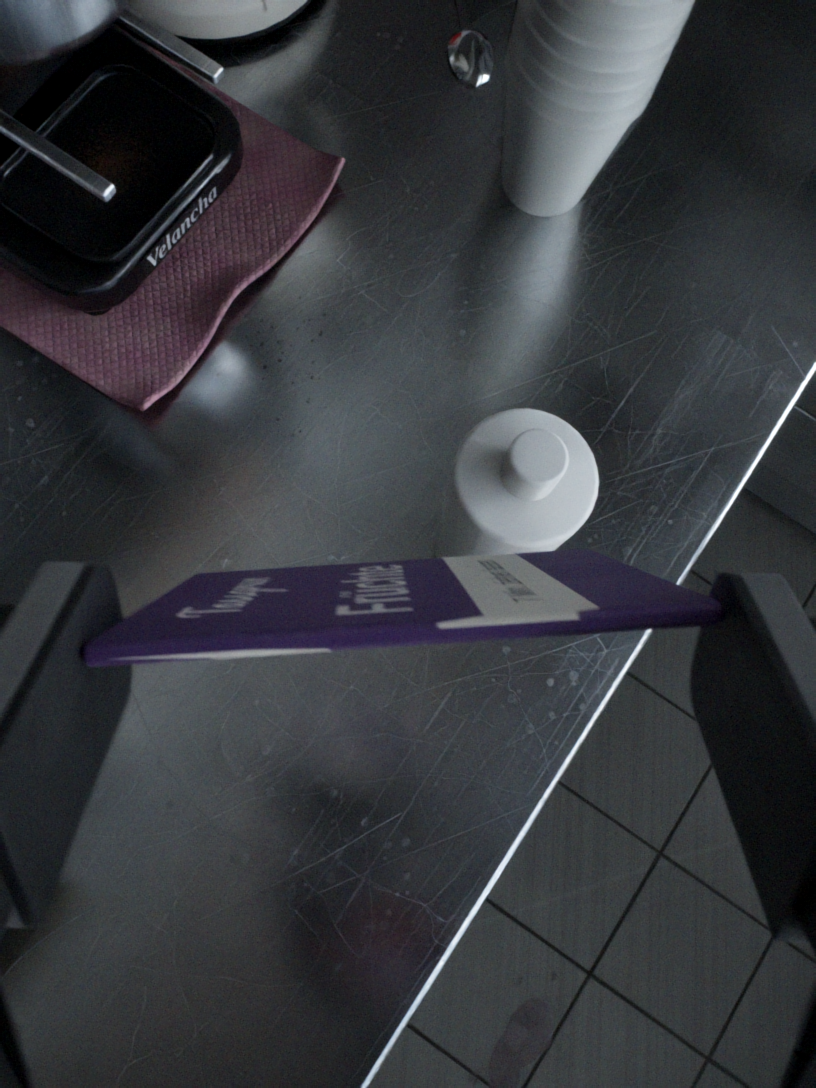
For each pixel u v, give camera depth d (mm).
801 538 1467
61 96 489
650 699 1387
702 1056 1274
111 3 347
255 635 101
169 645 100
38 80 460
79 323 500
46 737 91
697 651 116
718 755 107
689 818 1349
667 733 1377
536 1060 1255
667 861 1332
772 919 90
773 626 97
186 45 419
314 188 525
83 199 473
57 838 94
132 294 507
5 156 478
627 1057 1265
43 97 488
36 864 89
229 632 101
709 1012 1287
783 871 88
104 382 491
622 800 1348
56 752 94
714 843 1343
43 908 91
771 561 1454
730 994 1294
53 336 497
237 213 523
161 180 479
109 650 100
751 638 97
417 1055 1246
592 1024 1272
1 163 477
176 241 492
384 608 111
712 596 110
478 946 1285
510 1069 1250
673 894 1321
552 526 362
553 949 1293
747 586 103
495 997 1271
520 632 101
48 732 91
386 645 101
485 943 1287
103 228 470
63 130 482
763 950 1313
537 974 1282
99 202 473
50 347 495
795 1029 1290
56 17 334
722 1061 1272
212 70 416
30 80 455
